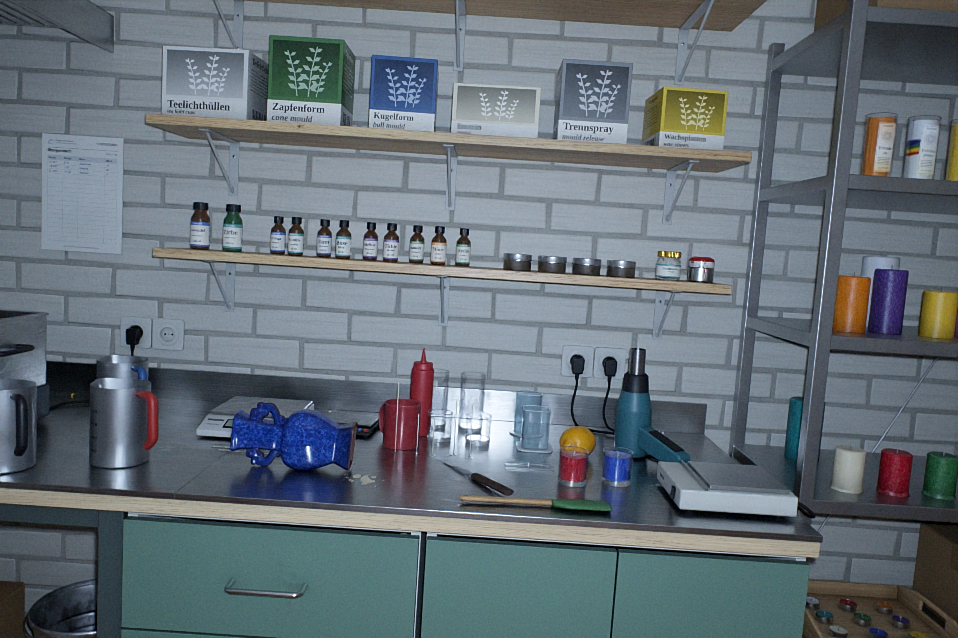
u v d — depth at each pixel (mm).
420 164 1892
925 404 1938
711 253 1905
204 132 1745
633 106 1875
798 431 1790
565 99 1688
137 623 1299
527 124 1681
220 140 1879
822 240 1480
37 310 1938
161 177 1904
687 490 1308
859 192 1495
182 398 1941
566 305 1922
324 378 1941
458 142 1646
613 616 1290
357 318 1931
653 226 1901
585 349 1921
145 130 1891
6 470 1291
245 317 1934
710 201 1893
